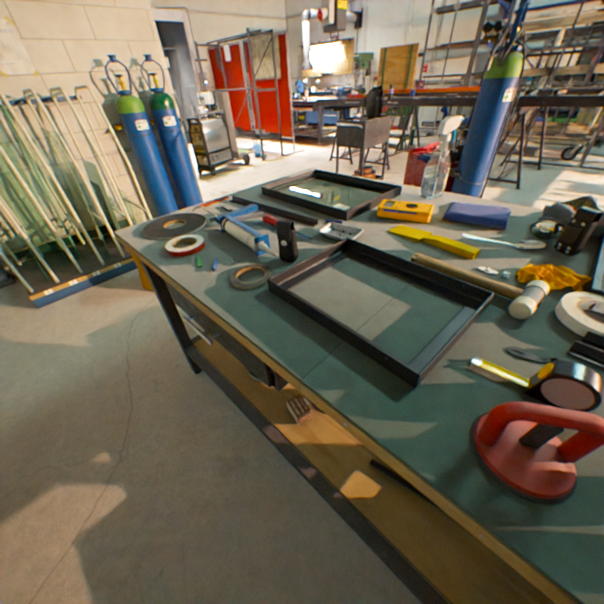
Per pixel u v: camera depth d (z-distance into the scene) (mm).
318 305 644
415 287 676
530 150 5047
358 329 578
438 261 708
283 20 8618
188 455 1231
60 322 2007
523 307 552
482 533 324
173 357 1683
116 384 1553
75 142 2395
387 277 715
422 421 418
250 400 1173
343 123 3163
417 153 2742
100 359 1706
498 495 341
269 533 1003
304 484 1117
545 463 342
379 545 792
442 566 749
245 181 4569
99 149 2611
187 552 975
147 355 1709
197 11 7021
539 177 3860
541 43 5383
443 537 795
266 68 5498
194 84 6485
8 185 2300
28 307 2175
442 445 390
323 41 8072
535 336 534
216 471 1174
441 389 458
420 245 835
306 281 723
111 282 2388
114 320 1989
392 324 582
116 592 908
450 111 6314
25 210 2431
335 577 905
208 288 724
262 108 6103
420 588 722
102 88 2456
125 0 2334
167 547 989
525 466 343
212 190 4289
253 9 7911
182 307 991
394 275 718
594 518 319
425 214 932
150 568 948
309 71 8903
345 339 548
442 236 828
